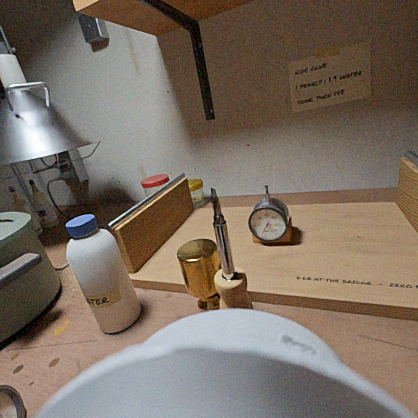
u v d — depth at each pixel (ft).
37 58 2.410
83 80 2.336
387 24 1.469
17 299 1.088
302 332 0.234
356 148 1.791
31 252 1.175
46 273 1.250
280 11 1.617
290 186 2.073
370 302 0.855
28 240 1.176
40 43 2.330
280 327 0.229
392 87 1.580
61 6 2.112
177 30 1.877
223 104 1.985
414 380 0.670
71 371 0.901
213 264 0.900
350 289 0.923
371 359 0.741
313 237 1.283
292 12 1.598
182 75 2.002
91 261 0.895
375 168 1.802
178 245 1.480
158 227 1.490
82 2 1.252
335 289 0.937
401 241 1.119
